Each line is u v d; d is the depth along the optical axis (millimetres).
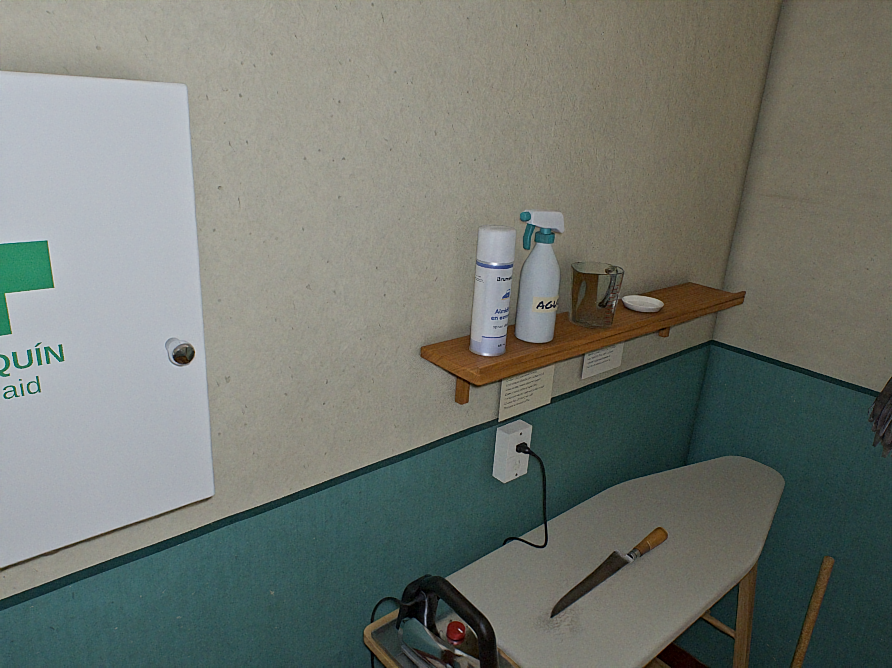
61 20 651
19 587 785
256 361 910
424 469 1209
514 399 1317
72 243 587
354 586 1176
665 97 1372
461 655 1021
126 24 689
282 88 821
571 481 1577
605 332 1207
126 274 625
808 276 1641
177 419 703
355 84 886
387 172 963
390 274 1022
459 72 997
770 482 1671
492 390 1274
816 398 1677
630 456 1744
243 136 806
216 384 879
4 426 594
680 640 2136
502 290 1050
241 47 774
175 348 645
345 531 1121
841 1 1485
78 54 669
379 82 910
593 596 1236
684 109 1433
